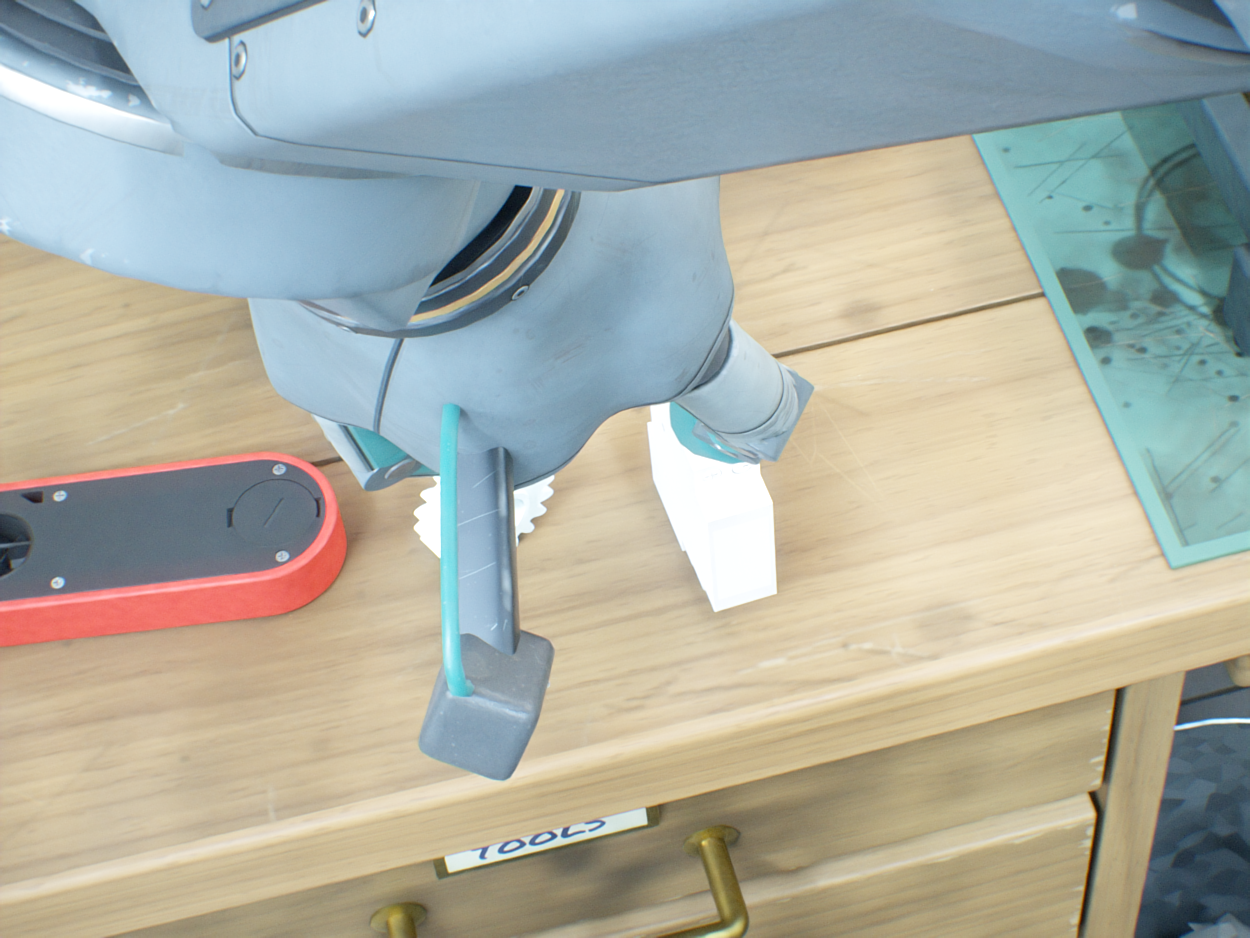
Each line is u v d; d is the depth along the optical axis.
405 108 0.258
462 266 0.438
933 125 0.251
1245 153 0.778
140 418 0.825
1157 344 0.813
